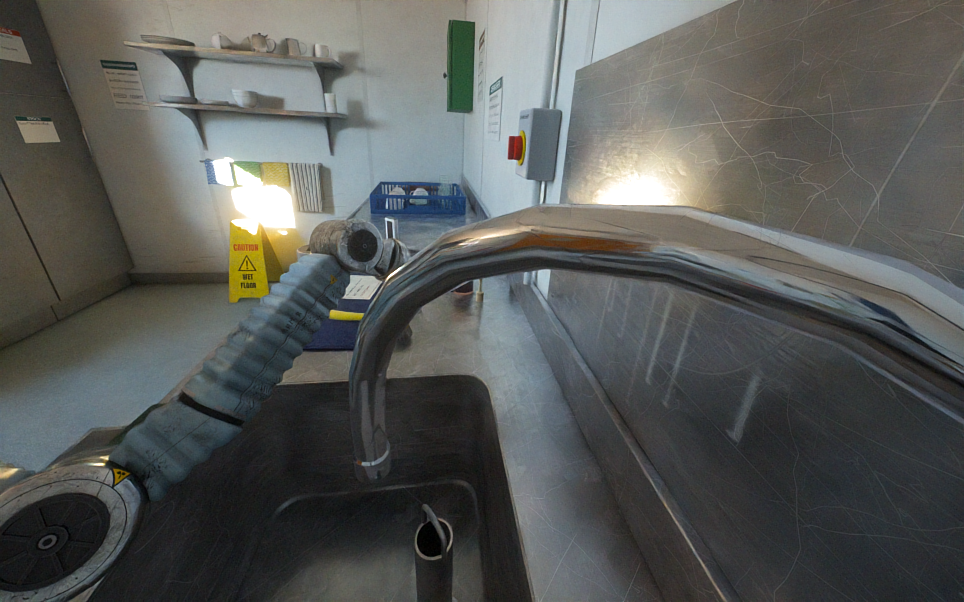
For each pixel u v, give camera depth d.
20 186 2.033
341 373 0.615
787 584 0.228
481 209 1.640
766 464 0.242
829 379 0.202
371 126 2.671
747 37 0.253
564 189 0.616
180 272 2.869
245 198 2.731
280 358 0.358
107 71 2.304
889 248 0.175
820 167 0.206
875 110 0.180
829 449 0.203
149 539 0.380
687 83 0.314
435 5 2.440
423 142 2.771
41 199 2.141
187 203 2.682
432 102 2.671
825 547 0.205
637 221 0.093
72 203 2.323
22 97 2.048
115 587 0.340
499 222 0.119
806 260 0.075
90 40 2.234
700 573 0.286
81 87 2.318
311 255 0.413
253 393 0.340
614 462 0.424
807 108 0.213
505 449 0.484
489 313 0.850
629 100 0.408
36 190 2.114
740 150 0.260
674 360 0.335
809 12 0.211
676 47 0.328
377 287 0.942
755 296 0.081
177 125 2.480
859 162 0.187
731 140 0.268
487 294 0.950
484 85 1.606
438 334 0.750
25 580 0.231
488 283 1.021
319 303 0.391
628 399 0.416
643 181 0.382
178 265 2.847
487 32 1.509
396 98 2.624
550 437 0.507
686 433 0.320
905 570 0.170
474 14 1.987
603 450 0.452
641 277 0.096
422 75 2.592
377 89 2.582
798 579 0.221
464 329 0.774
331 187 2.796
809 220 0.212
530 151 0.649
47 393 1.701
